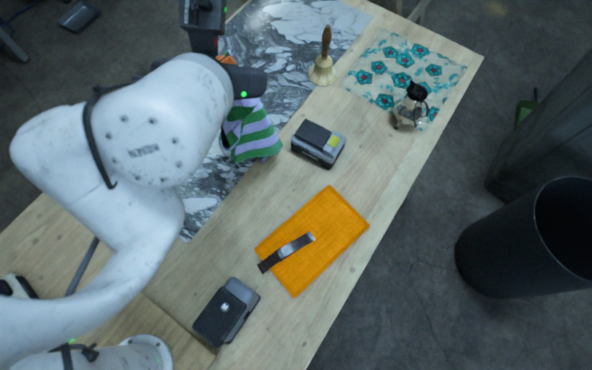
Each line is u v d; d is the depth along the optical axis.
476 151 1.856
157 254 0.254
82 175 0.231
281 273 0.679
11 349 0.163
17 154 0.222
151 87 0.215
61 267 0.675
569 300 1.544
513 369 1.423
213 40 0.326
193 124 0.220
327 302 0.662
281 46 0.929
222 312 0.552
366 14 0.990
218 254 0.695
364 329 1.473
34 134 0.220
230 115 0.530
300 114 0.840
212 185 0.755
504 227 1.221
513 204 1.240
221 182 0.759
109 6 2.241
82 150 0.221
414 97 0.811
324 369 1.406
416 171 0.785
